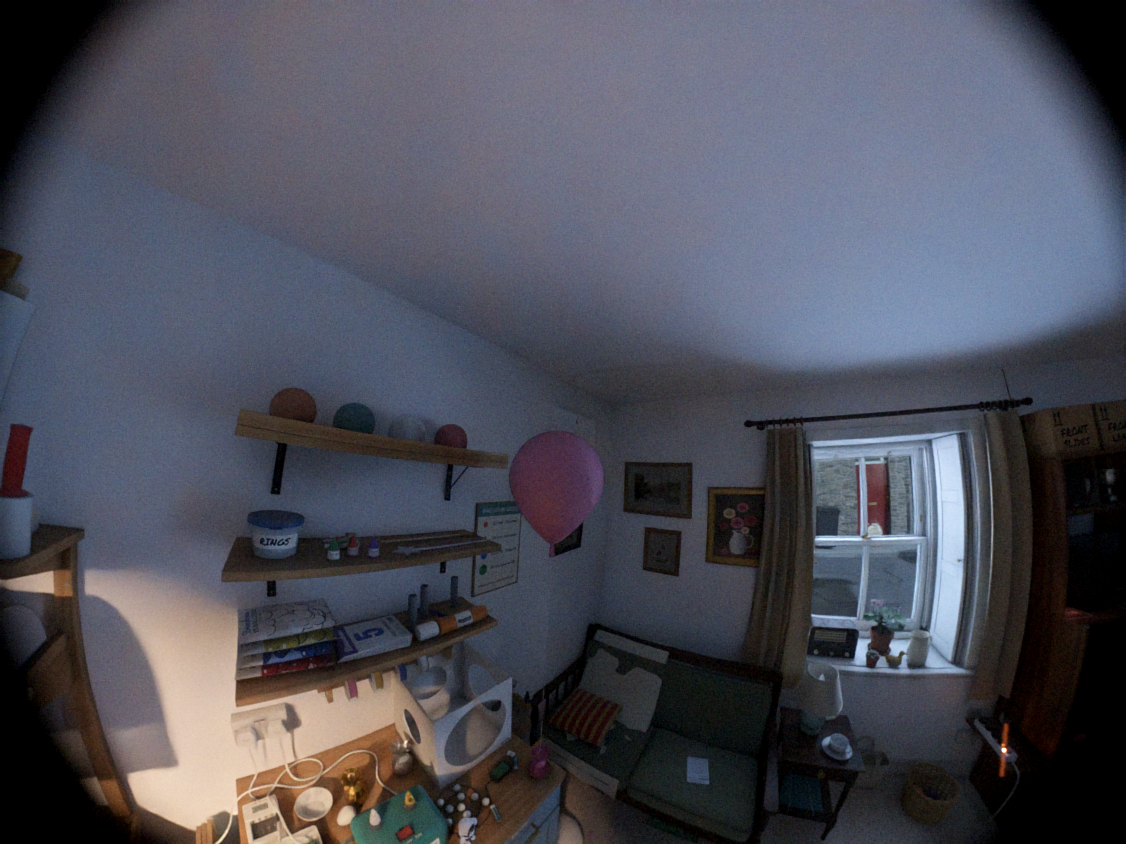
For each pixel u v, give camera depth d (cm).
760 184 37.4
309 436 43.5
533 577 126.0
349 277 67.8
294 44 13.0
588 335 107.5
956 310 46.7
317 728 37.7
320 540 54.5
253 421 34.6
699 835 40.7
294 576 36.2
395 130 30.8
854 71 14.4
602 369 143.5
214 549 34.1
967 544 63.9
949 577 69.4
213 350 38.2
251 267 44.1
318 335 60.9
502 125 32.6
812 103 21.1
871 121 19.3
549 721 98.6
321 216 45.4
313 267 58.3
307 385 58.4
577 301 84.9
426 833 20.8
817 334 83.2
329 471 61.7
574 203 48.8
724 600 134.5
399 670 53.2
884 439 108.4
